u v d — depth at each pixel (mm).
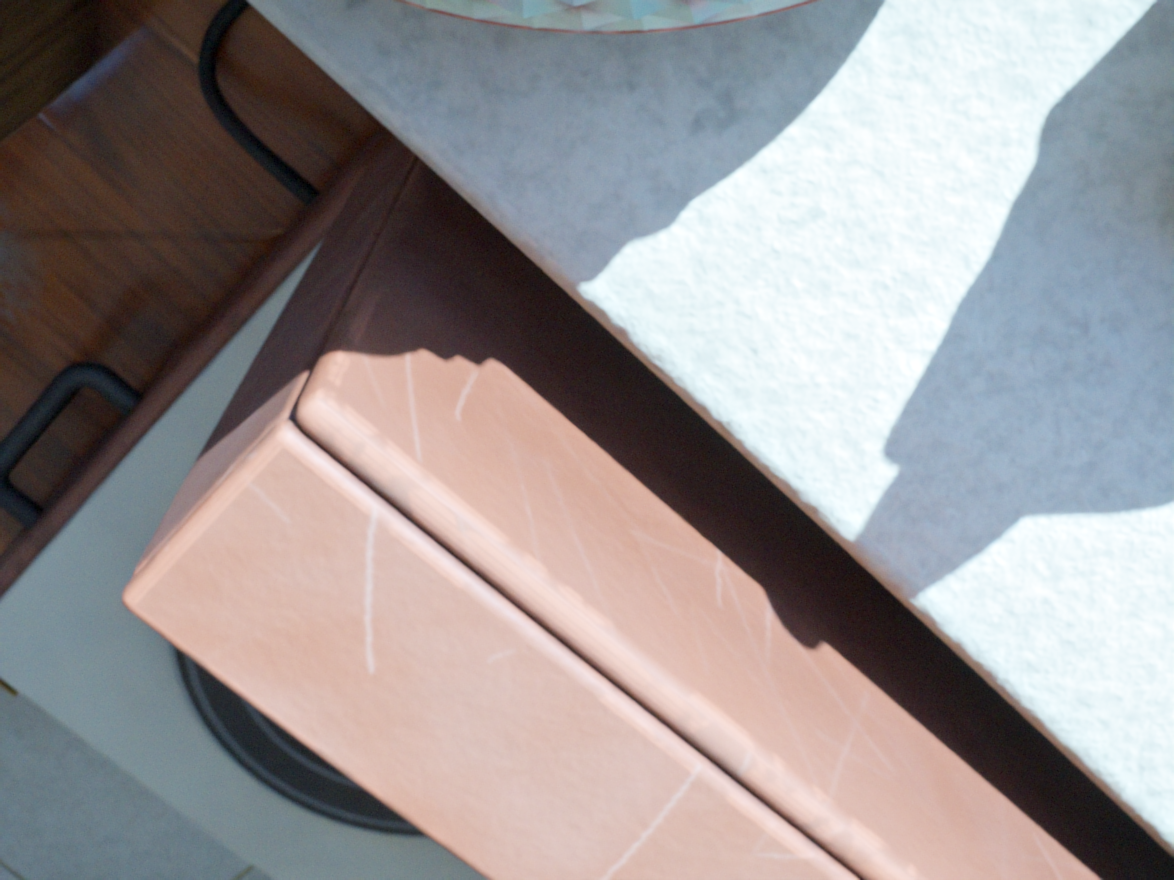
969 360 306
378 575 289
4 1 520
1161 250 293
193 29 609
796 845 309
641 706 300
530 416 331
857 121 288
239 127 598
